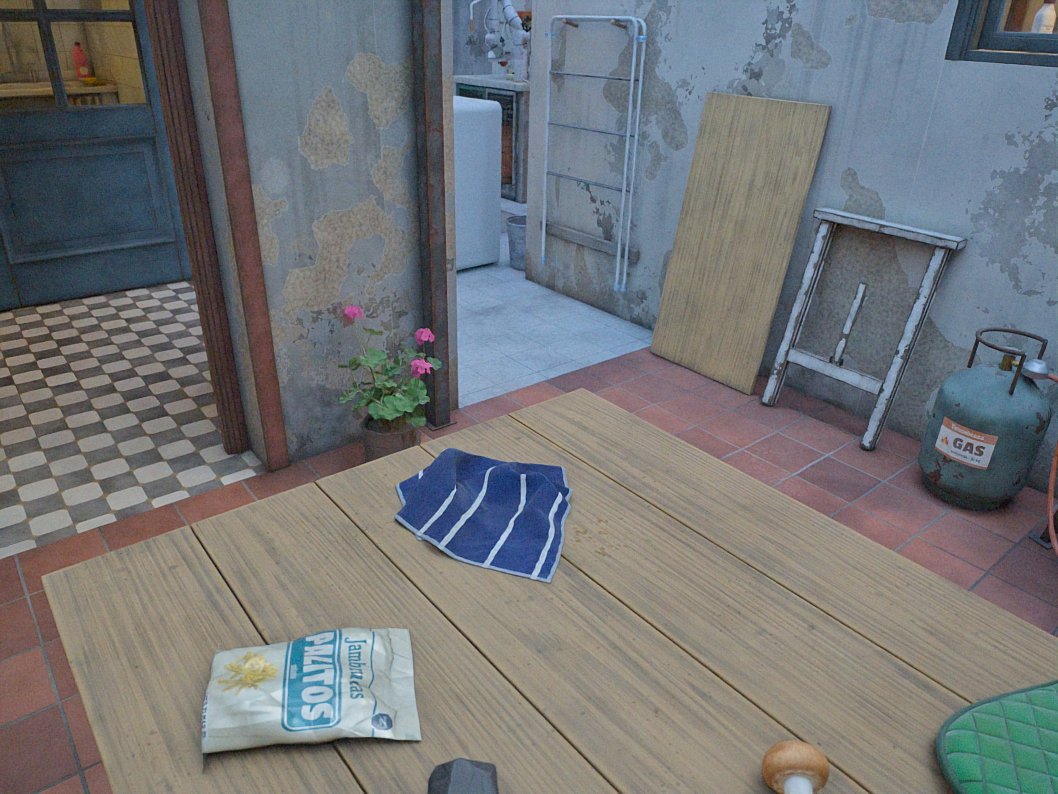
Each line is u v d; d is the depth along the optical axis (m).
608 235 3.490
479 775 0.527
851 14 2.361
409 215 2.284
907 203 2.390
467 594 0.744
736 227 2.809
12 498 2.140
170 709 0.610
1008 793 0.528
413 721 0.603
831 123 2.513
